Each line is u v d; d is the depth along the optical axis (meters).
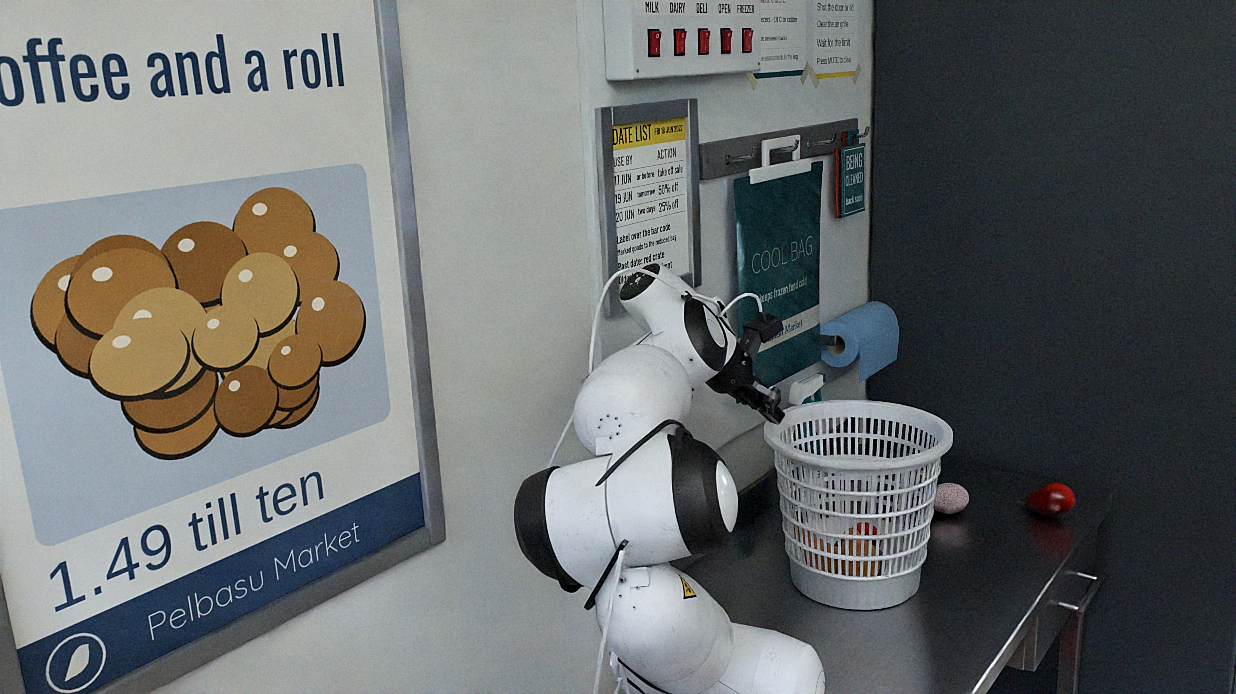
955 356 2.286
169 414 1.042
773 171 1.864
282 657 1.195
